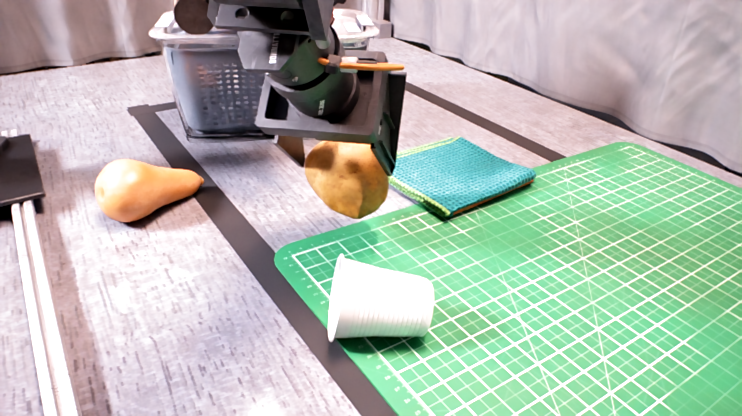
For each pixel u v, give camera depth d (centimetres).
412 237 58.0
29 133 77.9
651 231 60.9
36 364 38.6
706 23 74.9
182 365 41.8
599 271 54.0
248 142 77.8
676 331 46.8
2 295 47.6
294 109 44.4
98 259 52.8
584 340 45.5
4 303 46.8
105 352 42.5
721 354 44.5
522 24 103.7
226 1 29.8
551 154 78.4
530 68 104.2
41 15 101.3
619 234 60.1
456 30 118.7
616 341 45.5
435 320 47.0
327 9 31.7
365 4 134.4
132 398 38.8
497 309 48.5
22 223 54.2
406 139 80.9
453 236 58.5
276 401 39.3
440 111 91.6
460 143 75.9
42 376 37.6
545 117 91.3
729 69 75.3
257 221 59.9
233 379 40.8
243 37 34.6
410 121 87.1
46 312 43.2
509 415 38.7
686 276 53.8
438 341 44.8
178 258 53.6
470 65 115.4
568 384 41.3
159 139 77.6
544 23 98.1
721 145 78.4
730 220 63.7
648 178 72.5
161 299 48.2
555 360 43.4
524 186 69.0
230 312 47.2
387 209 63.3
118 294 48.5
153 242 55.7
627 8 85.9
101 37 109.6
